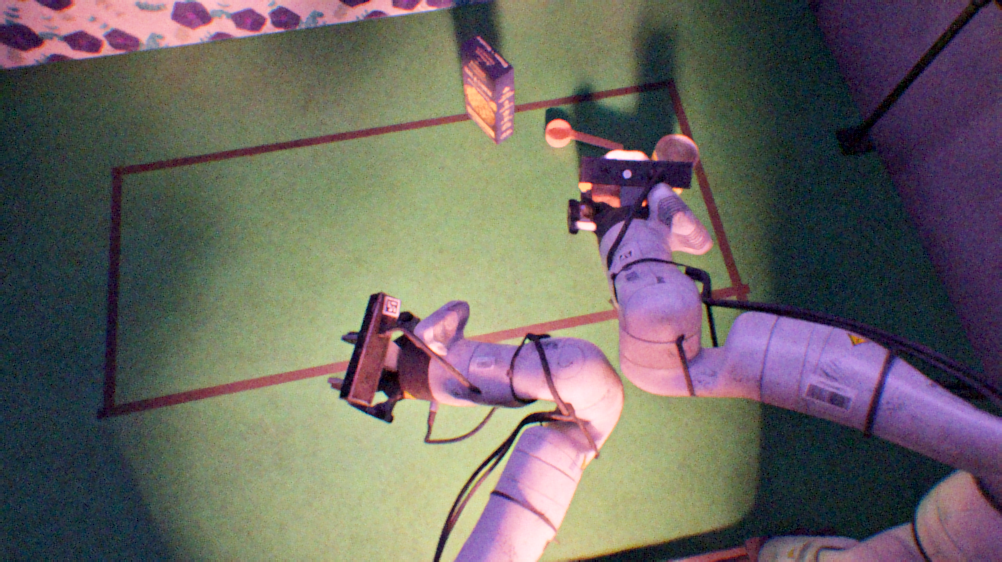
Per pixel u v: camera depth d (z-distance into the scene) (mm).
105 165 1325
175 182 1310
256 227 1272
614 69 1418
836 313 1204
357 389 693
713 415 1133
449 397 714
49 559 1047
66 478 1094
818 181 1311
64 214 1282
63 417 1132
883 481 1092
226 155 1334
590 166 729
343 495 1083
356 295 1218
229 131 1356
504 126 1299
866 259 1246
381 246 1256
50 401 1143
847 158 1331
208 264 1242
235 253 1251
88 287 1224
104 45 1408
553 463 602
